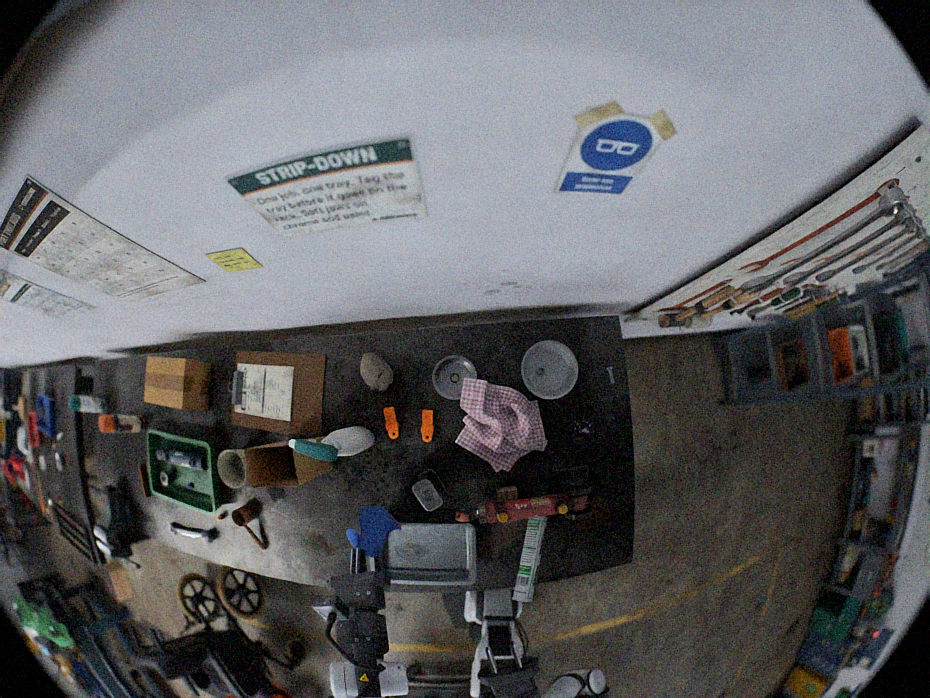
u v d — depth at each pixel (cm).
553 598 145.7
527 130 25.9
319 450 51.9
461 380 79.4
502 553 72.3
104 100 8.9
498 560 71.9
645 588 144.2
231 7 8.6
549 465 76.7
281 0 9.8
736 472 156.6
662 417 165.2
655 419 165.1
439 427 78.6
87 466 152.2
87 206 18.4
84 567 122.9
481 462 77.0
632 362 171.4
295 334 98.1
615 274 65.9
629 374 170.2
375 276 59.0
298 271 52.2
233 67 13.7
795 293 60.2
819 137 15.7
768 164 24.1
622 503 74.2
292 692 122.7
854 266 41.9
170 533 70.1
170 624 126.6
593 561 71.1
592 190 35.2
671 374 169.9
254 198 30.0
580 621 141.4
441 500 65.1
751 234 43.1
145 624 119.9
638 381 169.4
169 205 26.1
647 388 168.6
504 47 16.7
